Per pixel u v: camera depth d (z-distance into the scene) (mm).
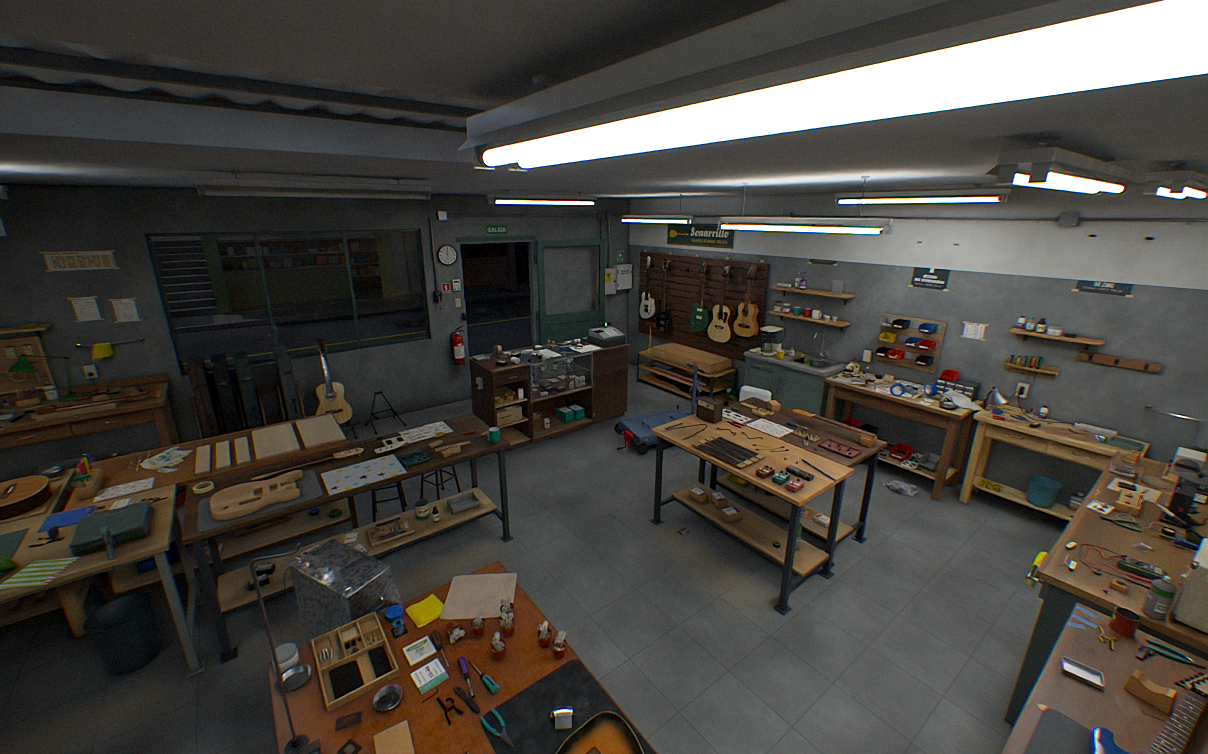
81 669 2784
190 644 2725
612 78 585
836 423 3786
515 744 1663
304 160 2086
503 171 2623
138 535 2562
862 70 385
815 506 4348
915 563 3643
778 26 414
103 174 2903
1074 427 3923
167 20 561
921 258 4636
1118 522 2639
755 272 6071
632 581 3458
